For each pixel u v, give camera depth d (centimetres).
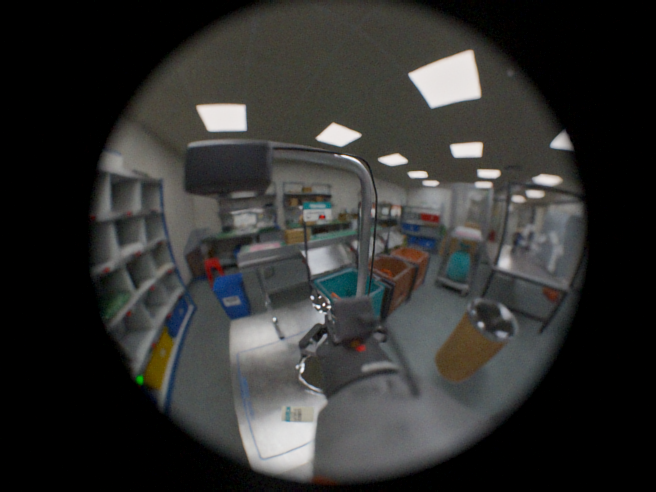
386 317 118.5
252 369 25.6
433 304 137.2
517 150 62.2
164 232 70.0
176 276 83.0
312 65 49.1
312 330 15.9
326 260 134.4
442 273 180.4
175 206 120.7
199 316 93.4
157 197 57.4
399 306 145.6
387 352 86.2
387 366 7.0
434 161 240.1
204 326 83.8
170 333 43.2
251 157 8.9
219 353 63.1
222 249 250.5
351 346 9.8
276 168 290.7
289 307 61.4
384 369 6.6
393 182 587.6
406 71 46.6
